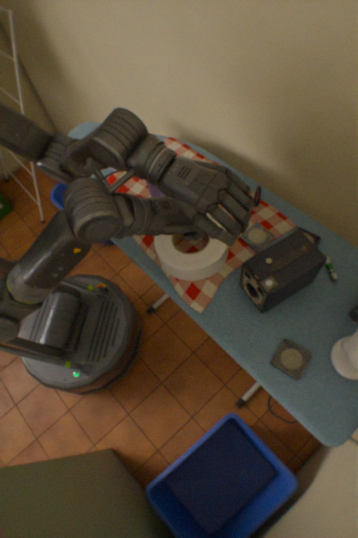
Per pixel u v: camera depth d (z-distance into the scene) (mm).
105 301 1336
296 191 779
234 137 818
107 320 1293
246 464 1198
